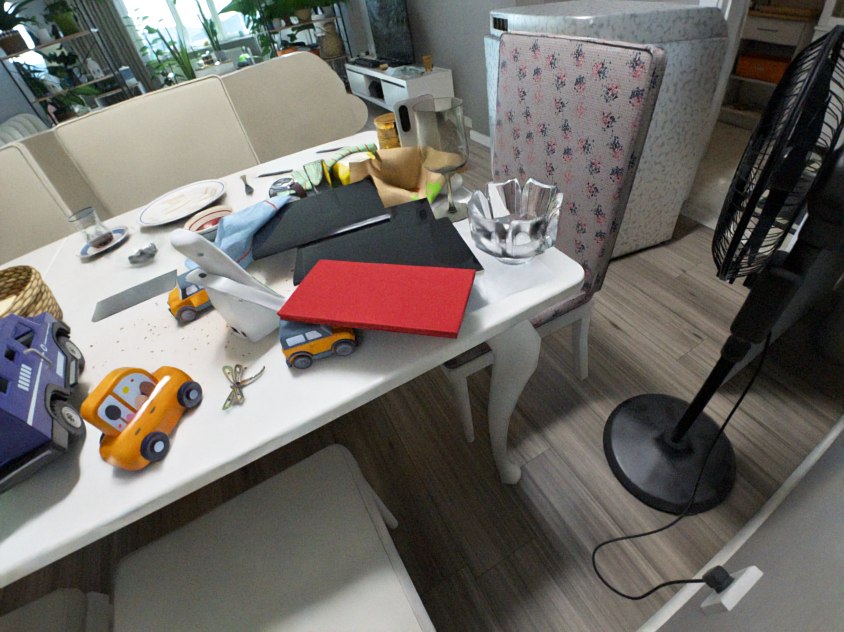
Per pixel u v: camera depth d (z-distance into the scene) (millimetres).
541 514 963
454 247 473
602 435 1104
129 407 333
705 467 962
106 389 312
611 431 1080
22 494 325
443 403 1244
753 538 753
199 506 1052
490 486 1031
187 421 378
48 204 895
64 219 934
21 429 289
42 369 356
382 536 561
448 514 987
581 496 985
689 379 1208
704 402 833
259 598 491
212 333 476
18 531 296
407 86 2988
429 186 650
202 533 567
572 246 890
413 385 1309
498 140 1013
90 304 563
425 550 927
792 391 1128
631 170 697
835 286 1435
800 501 688
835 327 1136
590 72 673
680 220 1890
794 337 1280
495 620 804
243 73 1495
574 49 686
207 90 983
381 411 1244
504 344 575
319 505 588
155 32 4842
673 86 1181
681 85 1188
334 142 998
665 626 673
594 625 775
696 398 847
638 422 1081
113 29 4728
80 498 320
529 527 943
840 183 417
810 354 1219
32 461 294
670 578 822
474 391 1266
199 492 1084
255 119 1644
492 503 997
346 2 4068
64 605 495
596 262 844
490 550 913
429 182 651
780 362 1212
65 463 349
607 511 949
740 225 423
